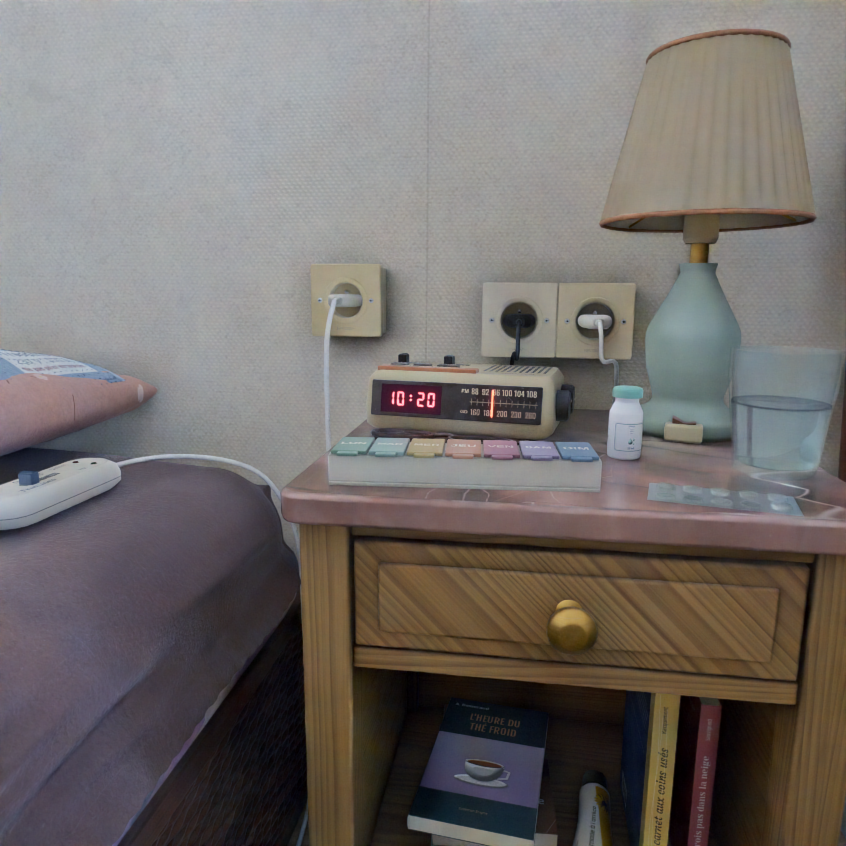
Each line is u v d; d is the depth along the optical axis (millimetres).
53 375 711
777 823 465
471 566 452
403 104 757
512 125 745
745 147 531
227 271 824
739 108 531
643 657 447
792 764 445
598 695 801
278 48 765
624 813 667
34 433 659
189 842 541
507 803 598
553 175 748
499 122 746
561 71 727
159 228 826
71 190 833
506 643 459
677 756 616
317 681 484
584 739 776
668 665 445
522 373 617
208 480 695
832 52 687
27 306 872
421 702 838
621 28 711
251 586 652
